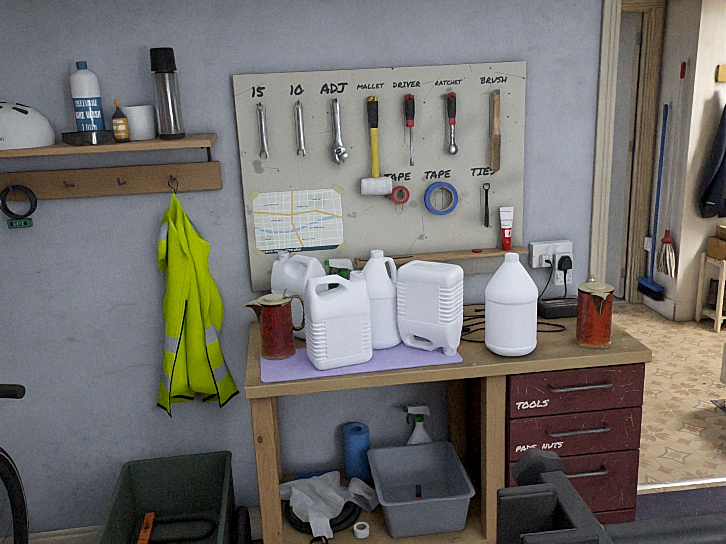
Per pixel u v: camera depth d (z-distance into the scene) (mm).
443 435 2722
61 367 2464
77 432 2536
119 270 2397
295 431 2640
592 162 2498
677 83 4501
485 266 2520
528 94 2405
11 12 2148
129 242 2376
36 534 2619
